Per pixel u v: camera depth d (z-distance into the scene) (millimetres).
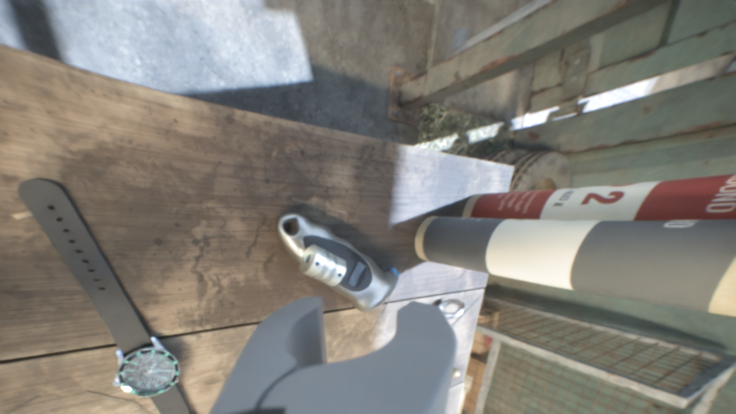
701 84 1158
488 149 1592
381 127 1216
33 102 167
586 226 221
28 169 172
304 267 240
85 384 219
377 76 1140
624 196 256
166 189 206
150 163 198
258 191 239
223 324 258
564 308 1582
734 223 175
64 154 177
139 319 220
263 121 225
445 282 401
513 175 1171
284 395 92
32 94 166
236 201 232
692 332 1243
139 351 219
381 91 1167
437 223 325
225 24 861
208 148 212
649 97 1252
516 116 1615
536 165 1157
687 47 1192
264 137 228
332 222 283
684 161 1204
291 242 243
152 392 233
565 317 1492
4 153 167
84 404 223
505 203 332
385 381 95
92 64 756
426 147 1374
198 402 269
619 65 1321
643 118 1267
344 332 335
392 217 319
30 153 171
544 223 244
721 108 1129
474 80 973
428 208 342
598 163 1406
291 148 242
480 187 377
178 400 254
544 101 1551
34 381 204
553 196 298
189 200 216
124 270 208
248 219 242
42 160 174
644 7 689
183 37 824
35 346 197
